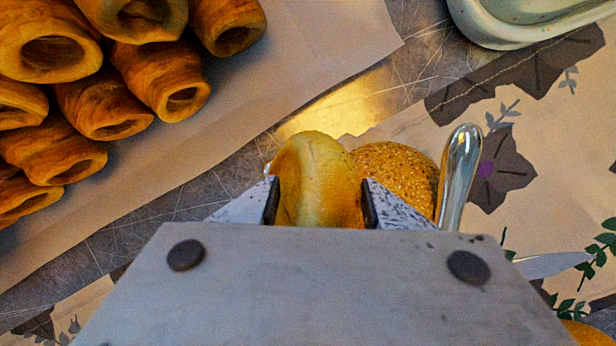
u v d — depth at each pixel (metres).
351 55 0.134
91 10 0.074
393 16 0.136
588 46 0.128
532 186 0.141
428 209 0.115
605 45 0.128
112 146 0.161
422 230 0.069
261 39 0.143
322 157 0.086
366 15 0.123
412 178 0.114
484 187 0.144
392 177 0.114
